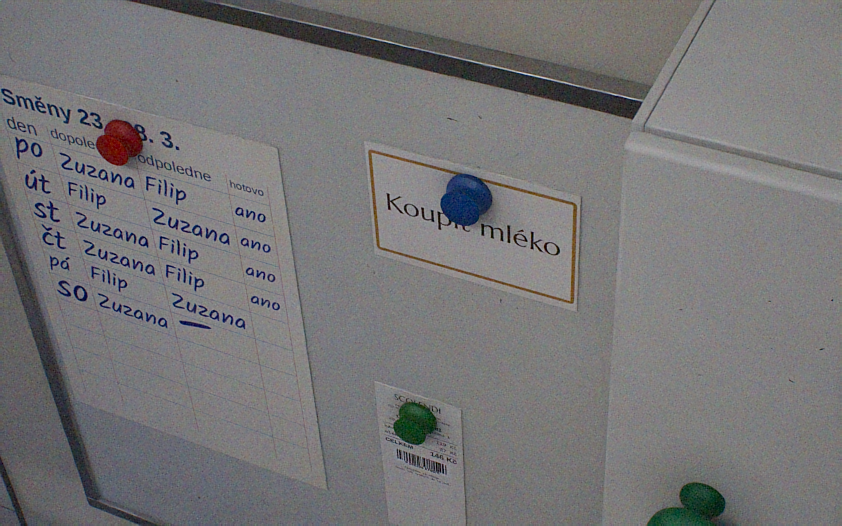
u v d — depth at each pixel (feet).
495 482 2.981
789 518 1.986
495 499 3.020
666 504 2.082
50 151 2.907
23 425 3.788
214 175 2.732
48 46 2.706
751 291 1.749
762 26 1.842
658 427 1.982
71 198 2.979
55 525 4.092
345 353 2.919
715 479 2.000
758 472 1.953
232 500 3.495
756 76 1.766
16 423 3.798
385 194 2.562
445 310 2.700
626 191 1.733
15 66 2.787
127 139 2.741
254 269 2.864
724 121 1.704
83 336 3.302
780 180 1.630
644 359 1.907
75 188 2.950
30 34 2.706
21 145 2.936
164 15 2.518
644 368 1.918
